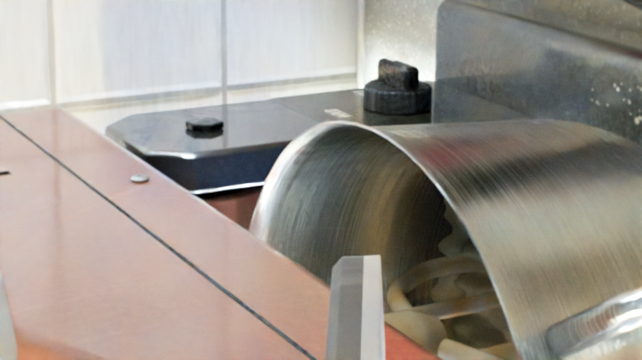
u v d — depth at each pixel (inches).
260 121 27.03
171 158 24.89
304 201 23.18
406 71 27.39
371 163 22.82
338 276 10.24
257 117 27.34
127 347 15.58
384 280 24.98
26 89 33.10
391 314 20.32
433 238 24.99
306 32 36.17
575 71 26.27
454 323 24.63
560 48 26.59
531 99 27.61
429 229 24.83
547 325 17.31
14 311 16.57
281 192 22.80
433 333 20.26
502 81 28.41
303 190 22.93
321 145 21.56
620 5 27.67
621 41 25.66
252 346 15.64
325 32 36.42
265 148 25.44
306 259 24.09
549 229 18.18
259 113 27.65
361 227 24.17
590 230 18.44
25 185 21.51
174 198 20.93
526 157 19.36
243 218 25.83
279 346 15.65
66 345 15.63
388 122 26.95
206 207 20.53
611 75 25.35
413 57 34.83
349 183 23.19
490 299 22.09
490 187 18.45
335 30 36.54
